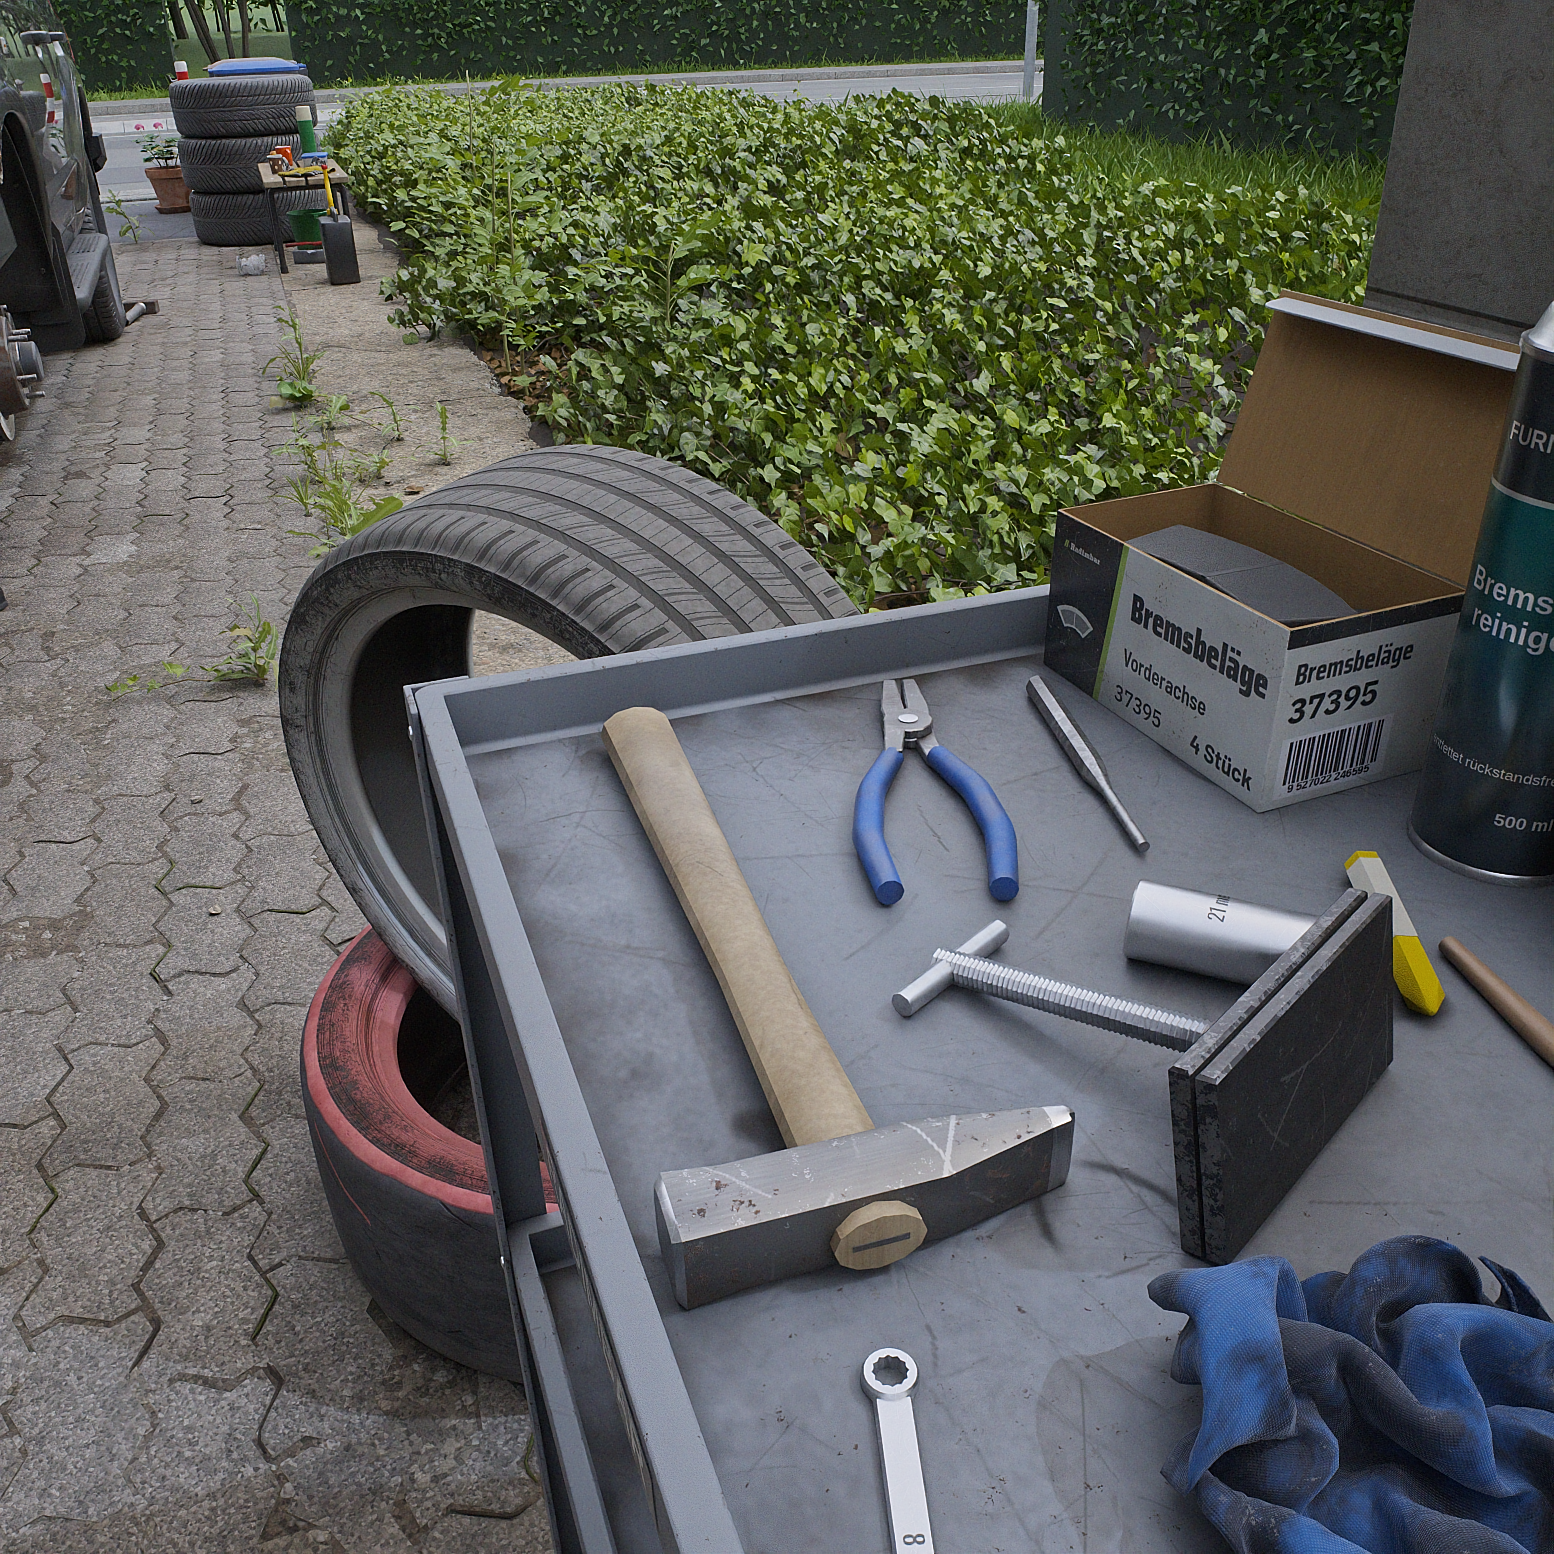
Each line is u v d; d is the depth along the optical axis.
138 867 2.081
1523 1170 0.394
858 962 0.488
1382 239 0.688
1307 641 0.535
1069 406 4.091
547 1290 0.789
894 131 8.252
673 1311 0.359
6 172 3.262
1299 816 0.567
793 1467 0.319
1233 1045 0.353
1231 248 5.189
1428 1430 0.294
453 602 1.126
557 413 4.094
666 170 6.640
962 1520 0.307
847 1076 0.436
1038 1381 0.338
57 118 4.283
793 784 0.600
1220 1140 0.347
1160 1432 0.325
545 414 4.082
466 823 0.517
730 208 5.869
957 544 2.922
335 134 11.655
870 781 0.576
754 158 7.001
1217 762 0.587
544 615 1.031
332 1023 1.375
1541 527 0.461
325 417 4.225
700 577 1.068
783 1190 0.359
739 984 0.448
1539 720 0.487
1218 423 4.251
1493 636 0.487
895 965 0.486
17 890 2.032
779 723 0.651
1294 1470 0.299
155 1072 1.673
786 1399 0.335
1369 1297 0.327
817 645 0.671
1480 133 0.621
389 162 8.542
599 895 0.528
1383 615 0.545
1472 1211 0.381
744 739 0.637
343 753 1.351
